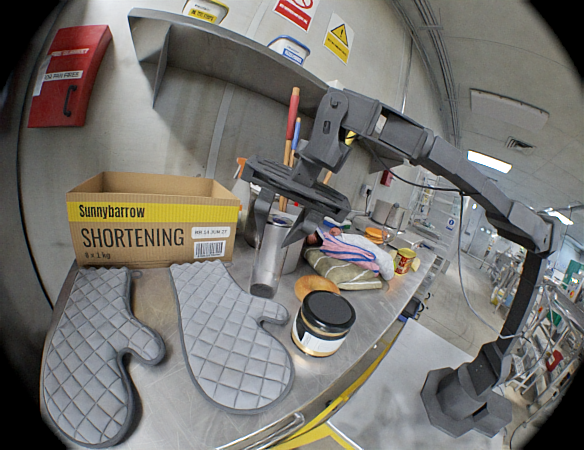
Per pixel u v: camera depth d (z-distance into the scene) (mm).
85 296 138
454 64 1085
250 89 543
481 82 1034
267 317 268
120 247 242
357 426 175
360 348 257
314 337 215
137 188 401
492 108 1220
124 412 58
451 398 166
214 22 246
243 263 430
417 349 362
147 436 54
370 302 395
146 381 113
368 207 1417
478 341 1198
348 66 759
